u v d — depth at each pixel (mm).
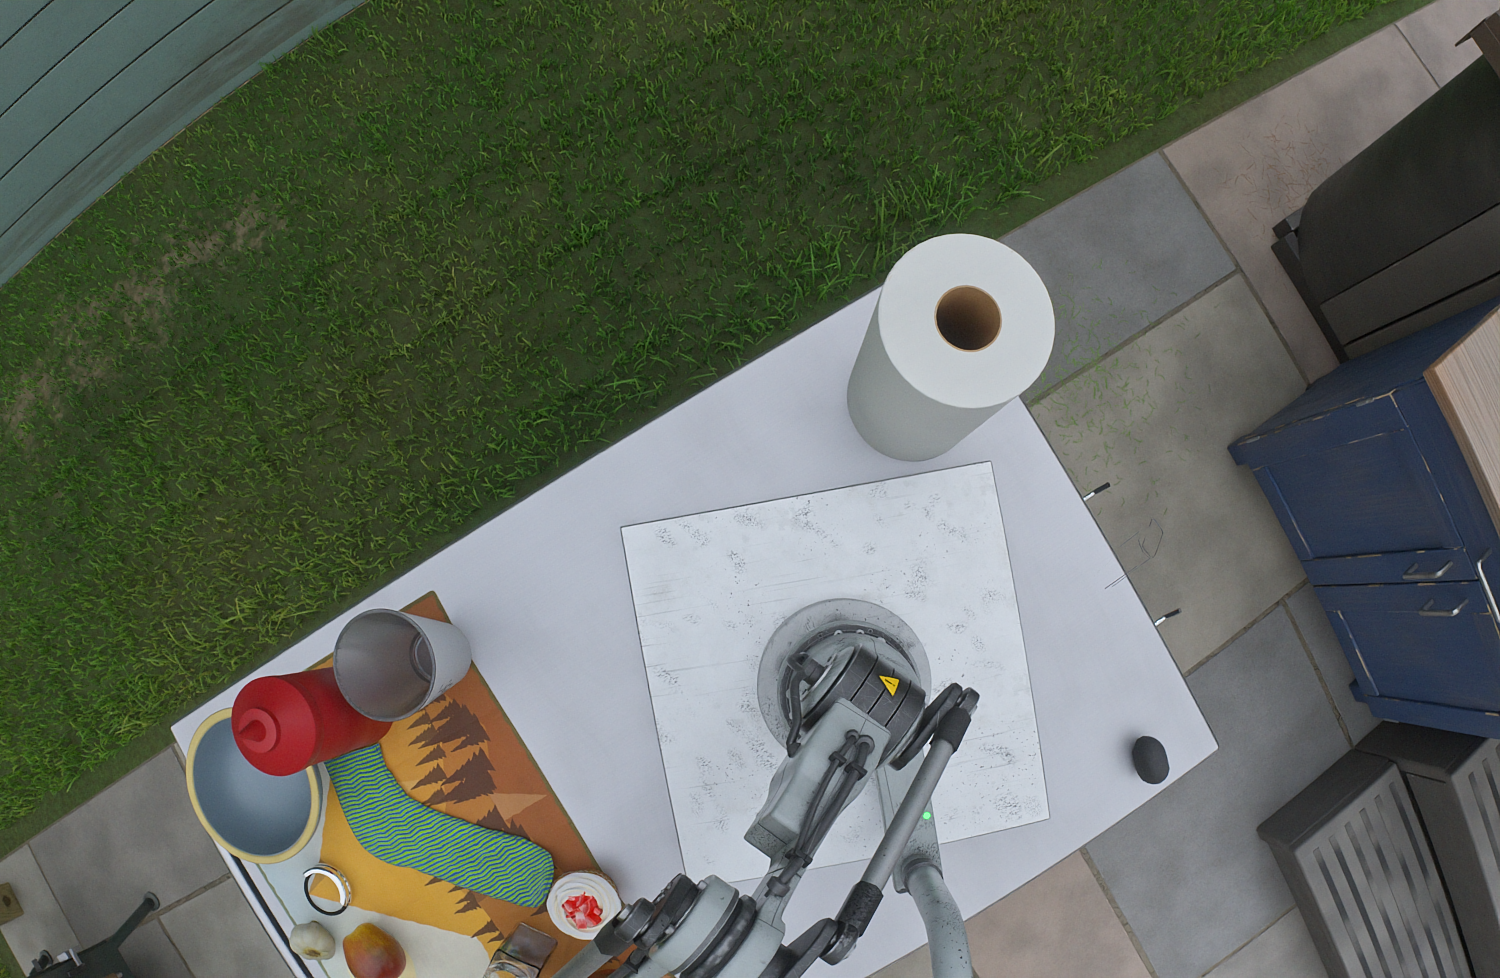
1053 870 1724
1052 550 896
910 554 880
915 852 767
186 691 1776
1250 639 1764
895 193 1865
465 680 891
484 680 891
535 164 1871
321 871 852
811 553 882
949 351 633
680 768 864
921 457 878
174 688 1781
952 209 1791
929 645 872
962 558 879
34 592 1794
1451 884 1490
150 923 1728
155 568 1792
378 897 869
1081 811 870
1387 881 1519
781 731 821
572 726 886
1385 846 1527
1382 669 1545
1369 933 1507
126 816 1754
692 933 494
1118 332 1830
